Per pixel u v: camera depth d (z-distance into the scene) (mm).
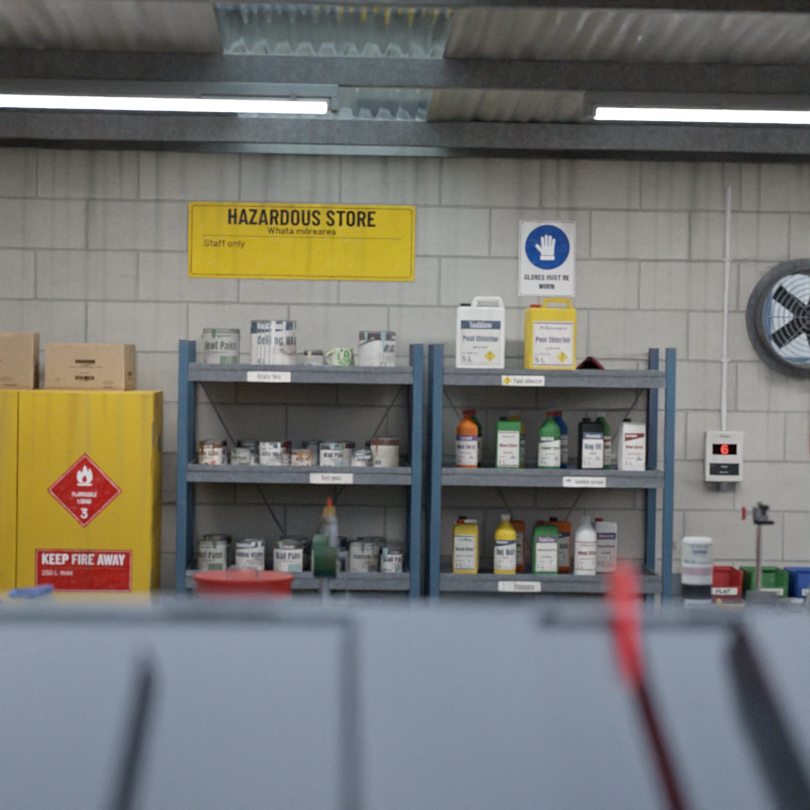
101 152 8295
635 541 8414
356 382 7901
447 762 1454
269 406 8344
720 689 1680
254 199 8322
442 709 1529
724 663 1725
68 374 7949
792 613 1707
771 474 8428
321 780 1522
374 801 1400
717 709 1647
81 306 8307
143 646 1622
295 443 8352
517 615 1688
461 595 8392
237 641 1740
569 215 8371
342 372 7897
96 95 7040
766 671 1613
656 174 8381
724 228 8396
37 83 7026
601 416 8248
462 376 7916
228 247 8318
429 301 8359
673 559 8421
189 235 8311
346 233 8334
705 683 1689
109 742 1468
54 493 7828
